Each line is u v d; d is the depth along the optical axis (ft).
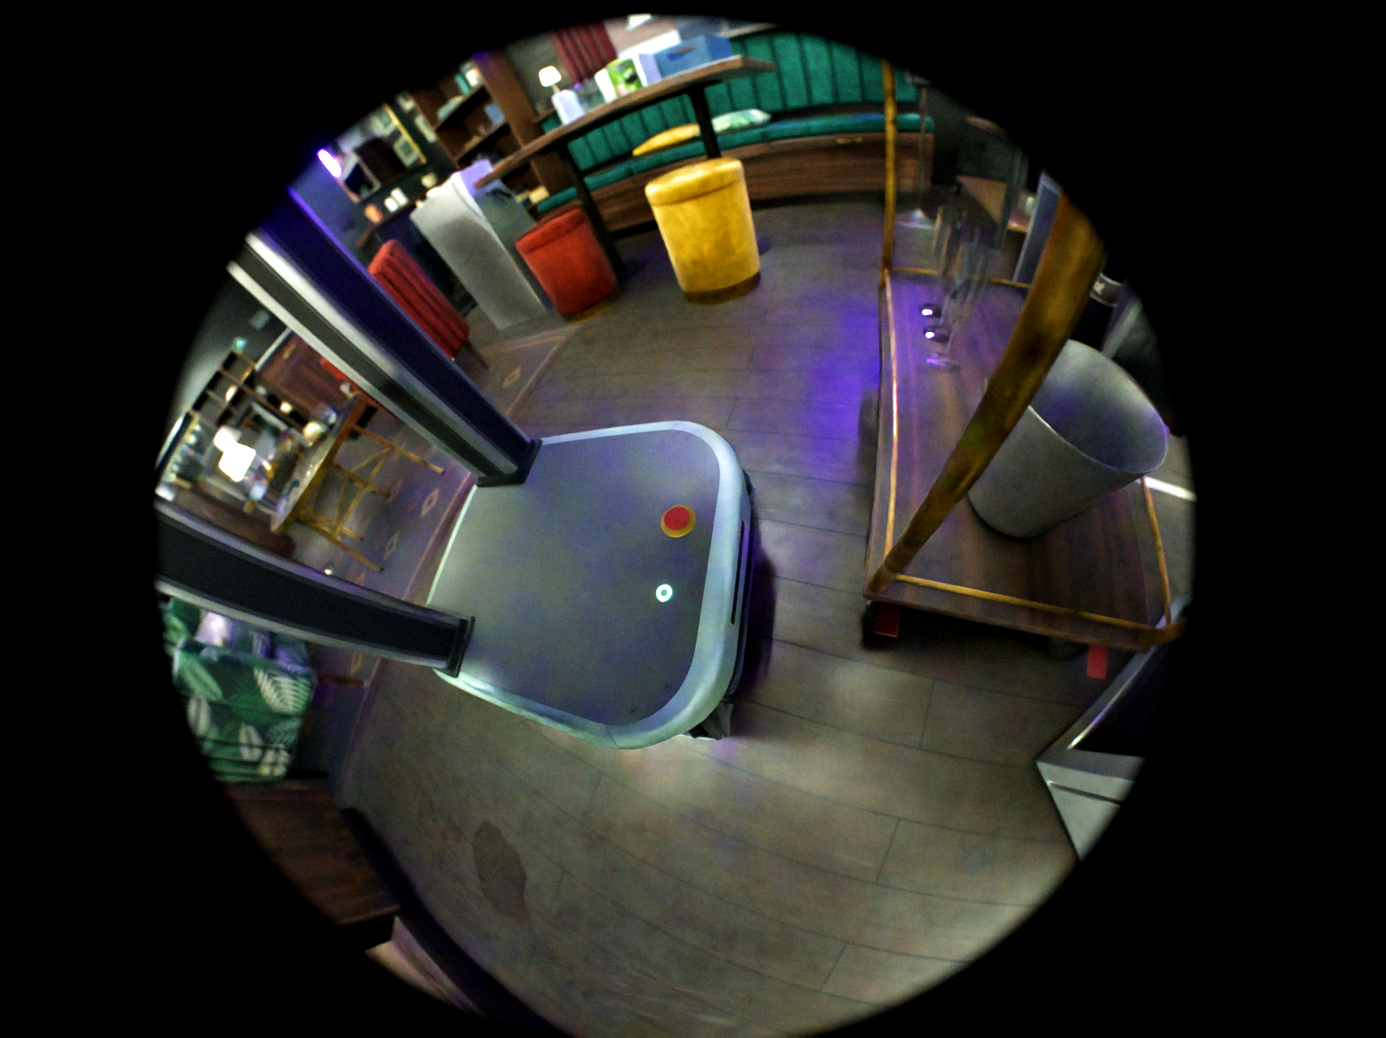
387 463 4.982
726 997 0.980
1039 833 0.891
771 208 4.775
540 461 1.891
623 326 4.031
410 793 2.122
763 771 1.571
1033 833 0.907
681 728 1.092
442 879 1.702
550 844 1.682
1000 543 1.118
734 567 1.293
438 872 1.736
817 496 2.155
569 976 1.201
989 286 2.456
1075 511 0.779
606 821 1.673
